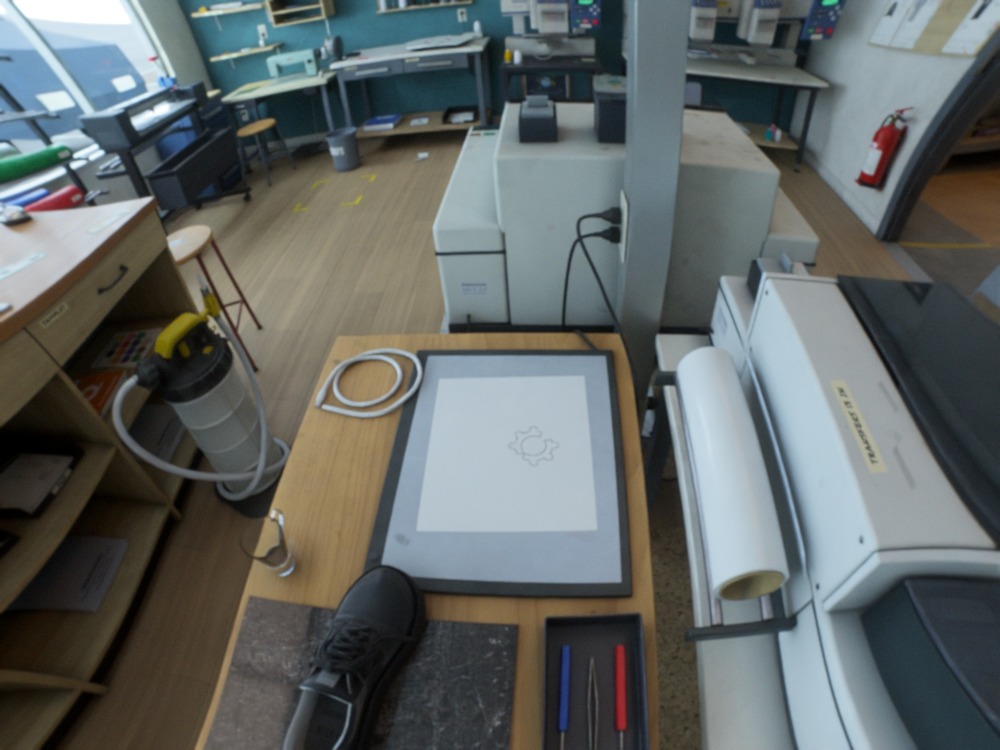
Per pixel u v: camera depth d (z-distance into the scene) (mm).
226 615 1523
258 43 3865
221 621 1506
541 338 1014
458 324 1187
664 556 1398
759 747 493
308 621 650
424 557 708
